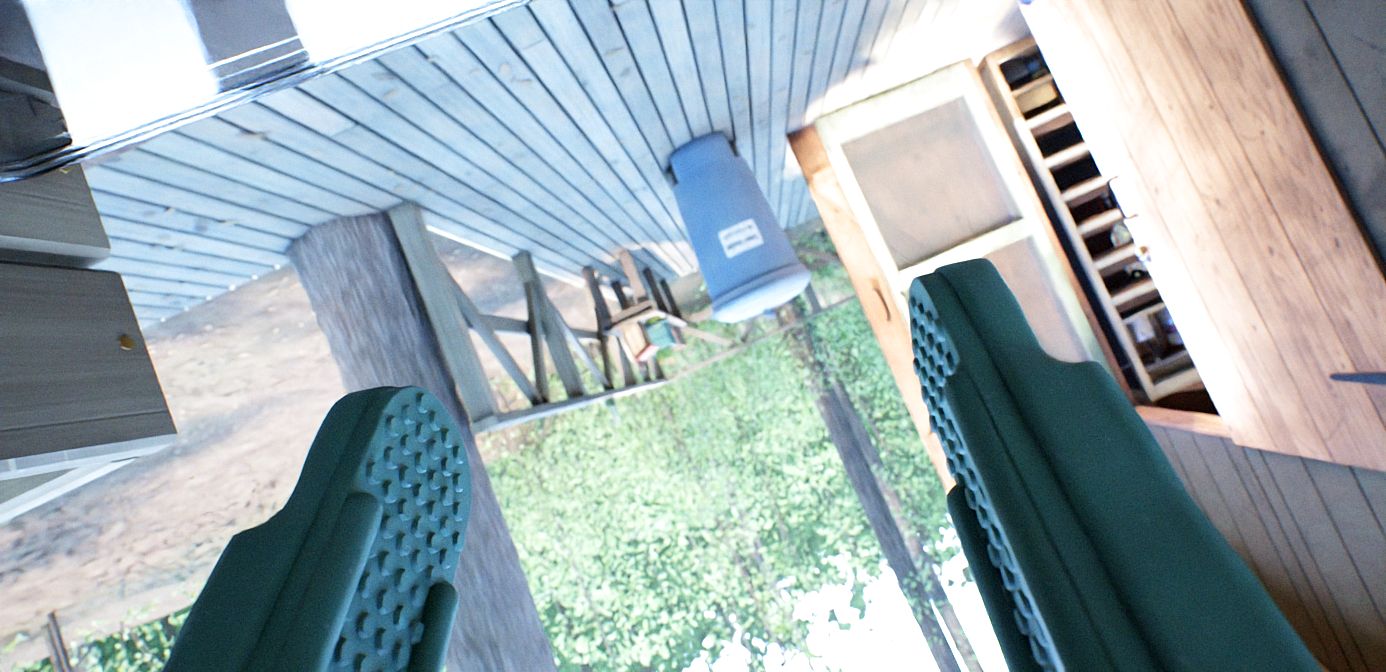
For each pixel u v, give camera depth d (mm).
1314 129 1791
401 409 104
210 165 1799
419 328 2460
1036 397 75
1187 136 2210
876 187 3626
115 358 260
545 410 2928
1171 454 3200
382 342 2374
